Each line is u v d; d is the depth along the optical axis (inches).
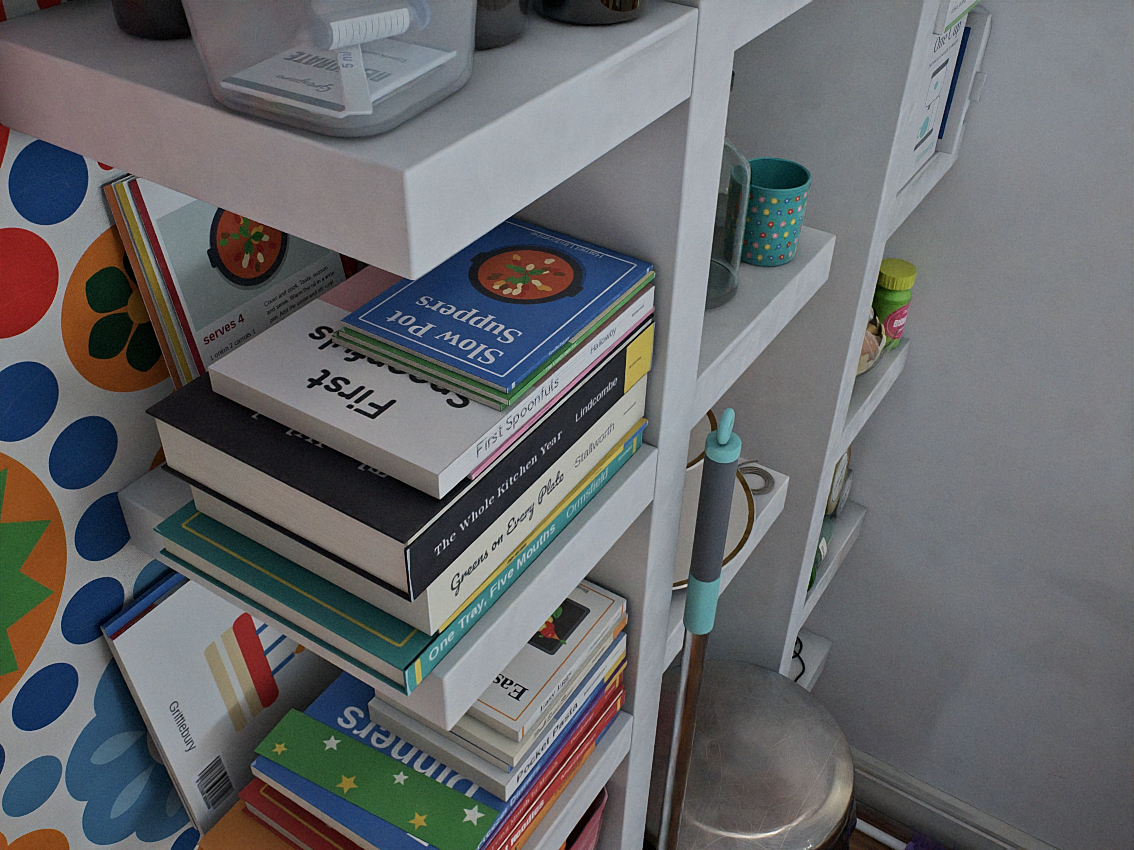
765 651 59.30
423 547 21.93
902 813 77.28
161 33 20.88
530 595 26.67
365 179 17.32
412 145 17.52
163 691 31.58
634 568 34.07
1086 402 54.62
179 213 26.62
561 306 25.61
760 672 55.61
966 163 51.77
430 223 17.76
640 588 34.41
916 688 71.24
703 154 26.07
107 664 30.83
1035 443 57.35
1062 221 50.70
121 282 26.56
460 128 18.08
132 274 26.75
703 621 36.85
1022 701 66.86
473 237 18.97
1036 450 57.53
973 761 71.79
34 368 25.32
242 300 28.74
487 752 31.37
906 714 72.98
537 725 31.56
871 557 67.61
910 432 61.30
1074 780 67.82
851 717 76.12
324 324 25.76
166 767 32.89
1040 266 52.36
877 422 62.18
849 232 43.60
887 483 64.01
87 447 27.47
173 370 27.78
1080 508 57.86
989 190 51.83
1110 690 62.83
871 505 65.51
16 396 25.17
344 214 18.03
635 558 33.79
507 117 18.58
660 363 29.07
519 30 21.21
